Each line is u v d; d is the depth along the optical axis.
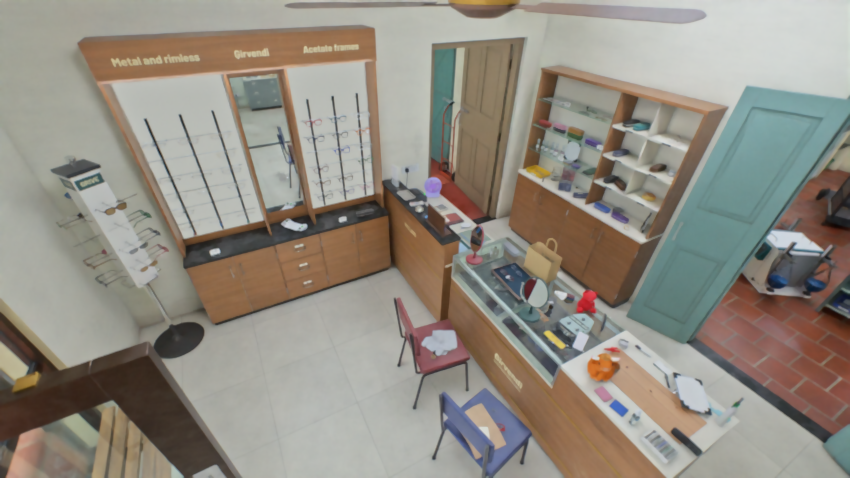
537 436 2.497
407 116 3.499
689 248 2.906
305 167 3.244
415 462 2.475
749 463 2.488
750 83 2.409
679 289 3.095
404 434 2.625
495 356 2.711
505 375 2.658
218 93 2.637
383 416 2.731
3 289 1.835
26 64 2.152
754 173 2.430
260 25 2.578
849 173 6.227
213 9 2.413
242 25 2.531
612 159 3.192
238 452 2.517
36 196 2.377
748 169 2.442
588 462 2.083
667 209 2.980
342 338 3.312
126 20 2.249
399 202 3.435
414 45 3.164
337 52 2.670
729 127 2.409
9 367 1.995
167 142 2.653
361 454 2.513
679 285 3.080
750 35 2.344
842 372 3.072
